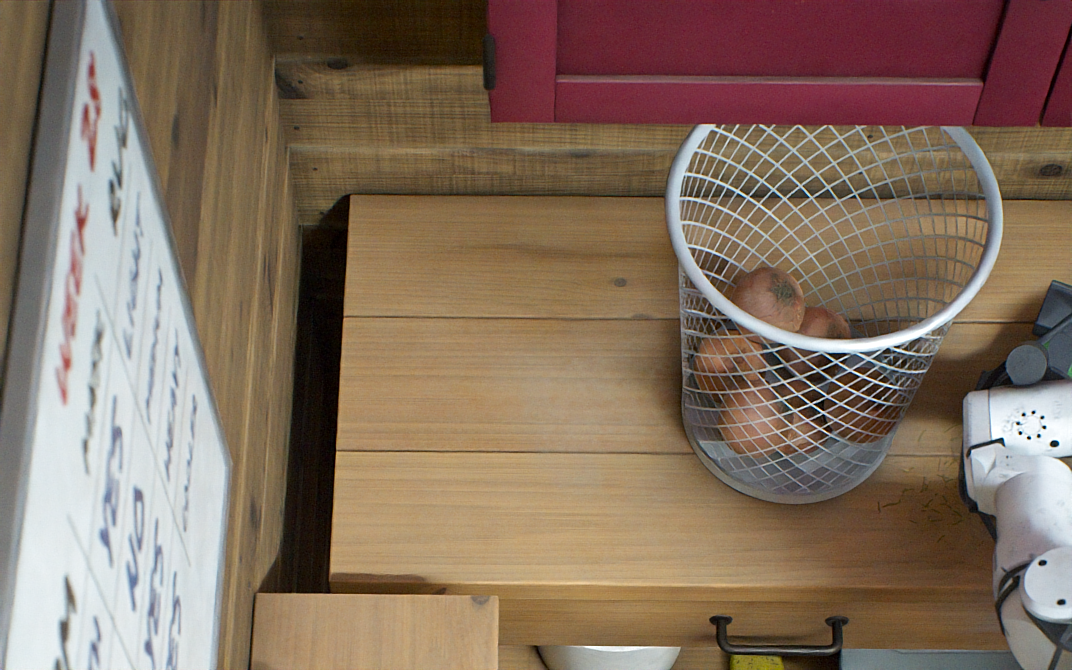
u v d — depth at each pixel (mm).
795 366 2108
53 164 1087
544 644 2227
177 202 1527
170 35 1491
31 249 1065
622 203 2241
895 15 1669
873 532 2080
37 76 1106
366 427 2131
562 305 2189
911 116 1772
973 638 2199
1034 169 2202
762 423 2000
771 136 2159
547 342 2171
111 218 1230
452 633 1949
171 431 1439
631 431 2127
